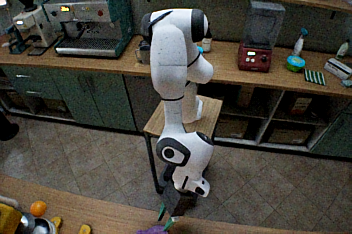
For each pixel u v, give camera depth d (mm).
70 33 1754
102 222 819
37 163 2008
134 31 1900
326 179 1837
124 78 1662
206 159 620
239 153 2070
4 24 2094
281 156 2033
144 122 2024
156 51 551
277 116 1741
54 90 1899
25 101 2161
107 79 1676
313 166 1940
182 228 804
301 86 1399
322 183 1812
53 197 888
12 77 1866
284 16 1597
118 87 1722
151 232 732
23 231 507
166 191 709
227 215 1662
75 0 1409
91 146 2153
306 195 1744
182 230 798
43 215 830
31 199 877
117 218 831
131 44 1826
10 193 891
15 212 477
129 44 1827
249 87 1656
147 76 1582
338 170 1893
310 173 1890
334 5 1277
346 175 1850
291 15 1578
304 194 1752
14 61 1710
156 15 613
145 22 617
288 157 2022
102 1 1362
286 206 1689
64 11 1445
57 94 1936
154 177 1577
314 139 1856
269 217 1634
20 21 1521
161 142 616
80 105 1999
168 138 615
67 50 1648
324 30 1601
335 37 1619
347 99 1430
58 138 2228
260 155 2049
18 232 501
